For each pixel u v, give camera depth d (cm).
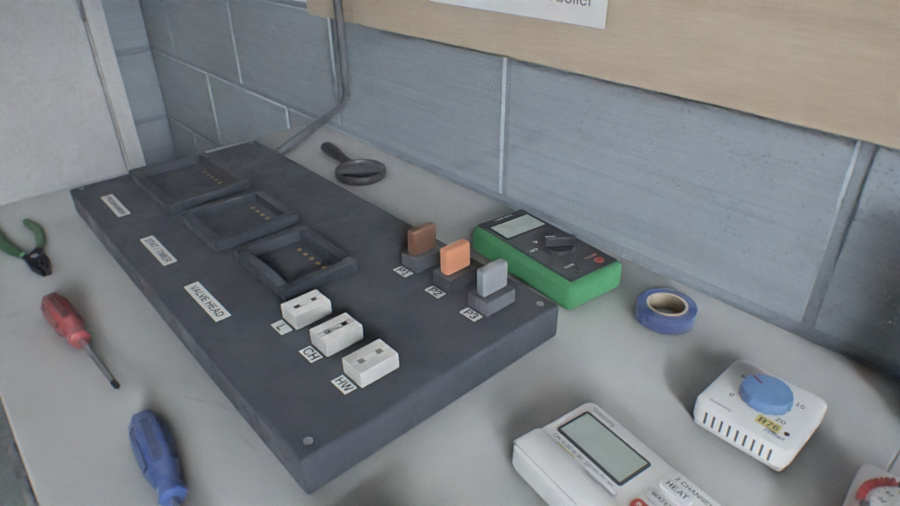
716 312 67.5
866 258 57.3
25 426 53.3
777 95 55.3
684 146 67.5
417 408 52.2
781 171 60.5
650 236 75.2
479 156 93.8
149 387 57.7
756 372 54.8
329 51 115.0
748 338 63.4
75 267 76.8
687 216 70.3
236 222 78.5
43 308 65.6
